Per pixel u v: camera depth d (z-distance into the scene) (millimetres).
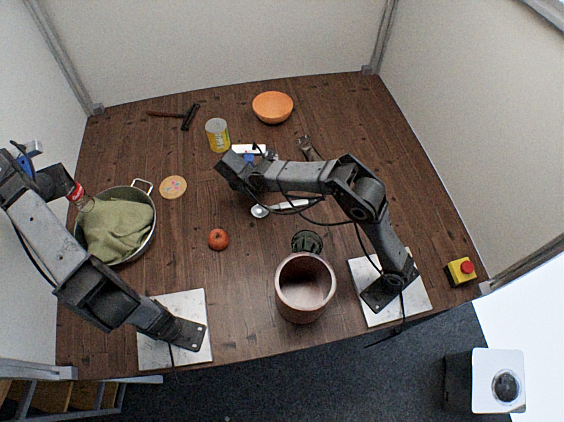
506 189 773
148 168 1077
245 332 805
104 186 1034
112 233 850
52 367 660
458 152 956
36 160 819
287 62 1286
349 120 1220
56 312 796
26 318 655
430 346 1549
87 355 744
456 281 841
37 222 405
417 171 1097
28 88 787
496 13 654
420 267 908
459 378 1303
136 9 933
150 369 728
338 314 835
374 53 1307
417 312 822
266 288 869
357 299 857
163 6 954
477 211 912
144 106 1248
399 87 1235
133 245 876
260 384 1449
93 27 936
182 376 1451
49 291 786
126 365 741
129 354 757
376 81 1362
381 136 1180
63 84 1014
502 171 777
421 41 1009
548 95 577
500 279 803
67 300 367
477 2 703
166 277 875
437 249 940
